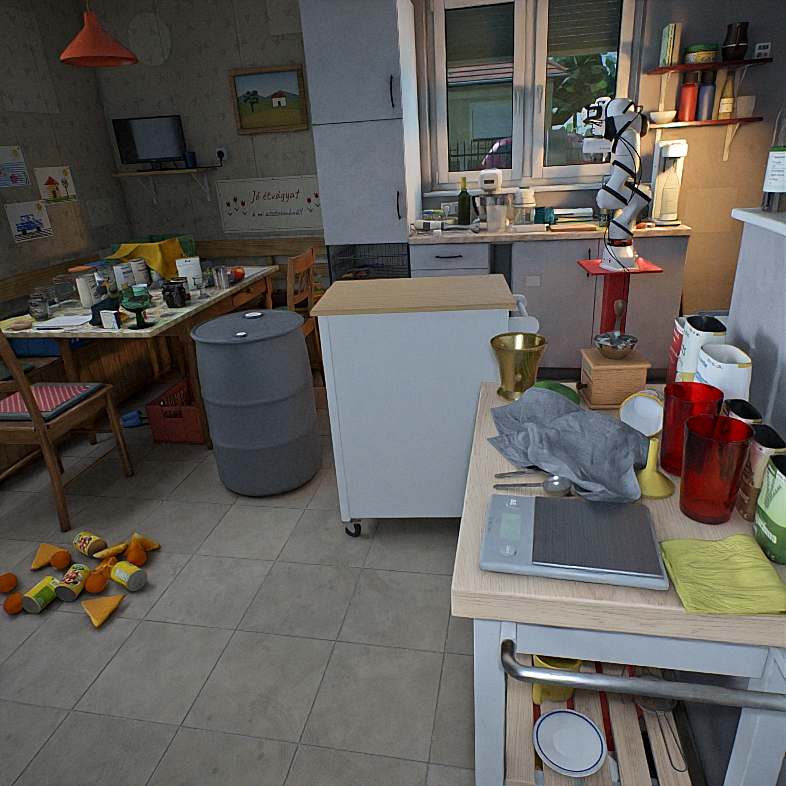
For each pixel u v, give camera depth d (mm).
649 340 3304
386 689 1586
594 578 678
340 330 1898
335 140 3206
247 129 3803
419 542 2169
